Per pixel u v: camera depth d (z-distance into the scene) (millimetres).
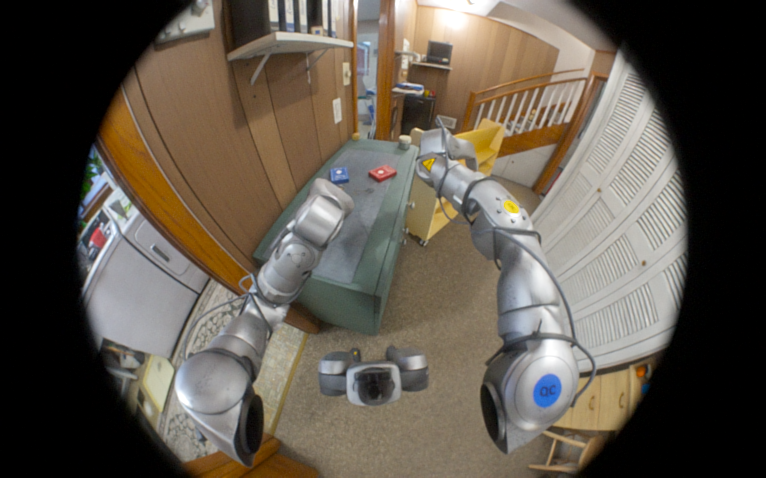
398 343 1060
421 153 269
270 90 325
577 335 698
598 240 700
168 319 732
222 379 83
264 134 375
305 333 1057
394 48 1081
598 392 338
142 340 453
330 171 703
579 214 906
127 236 419
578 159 876
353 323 821
